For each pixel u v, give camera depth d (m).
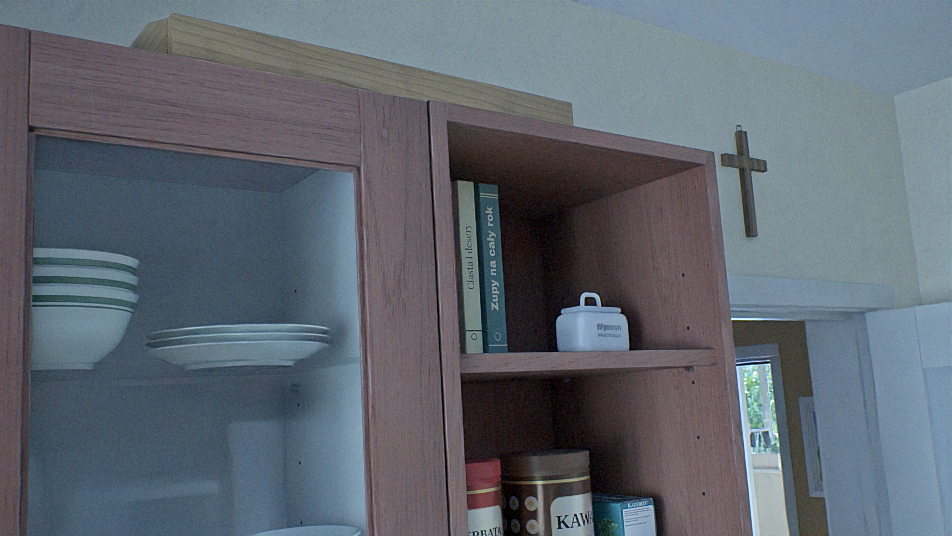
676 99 1.515
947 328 1.609
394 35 1.186
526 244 1.236
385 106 0.761
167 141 0.644
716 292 0.987
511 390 1.180
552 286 1.227
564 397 1.196
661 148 0.966
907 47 1.679
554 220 1.229
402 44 1.191
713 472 0.981
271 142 0.693
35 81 0.597
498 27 1.299
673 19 1.492
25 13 0.914
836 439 1.839
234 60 0.713
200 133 0.660
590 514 0.931
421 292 0.752
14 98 0.587
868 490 1.763
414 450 0.724
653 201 1.073
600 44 1.424
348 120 0.737
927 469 1.631
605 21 1.439
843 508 1.819
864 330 1.797
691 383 1.012
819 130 1.763
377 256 0.732
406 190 0.760
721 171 1.556
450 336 0.763
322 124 0.722
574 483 0.917
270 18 1.080
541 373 0.925
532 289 1.230
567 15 1.389
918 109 1.914
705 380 0.995
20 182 0.581
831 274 1.707
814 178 1.726
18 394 0.561
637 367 0.910
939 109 1.876
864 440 1.774
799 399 3.349
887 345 1.707
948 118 1.859
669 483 1.034
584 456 0.935
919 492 1.642
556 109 0.935
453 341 0.764
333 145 0.725
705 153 1.010
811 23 1.541
